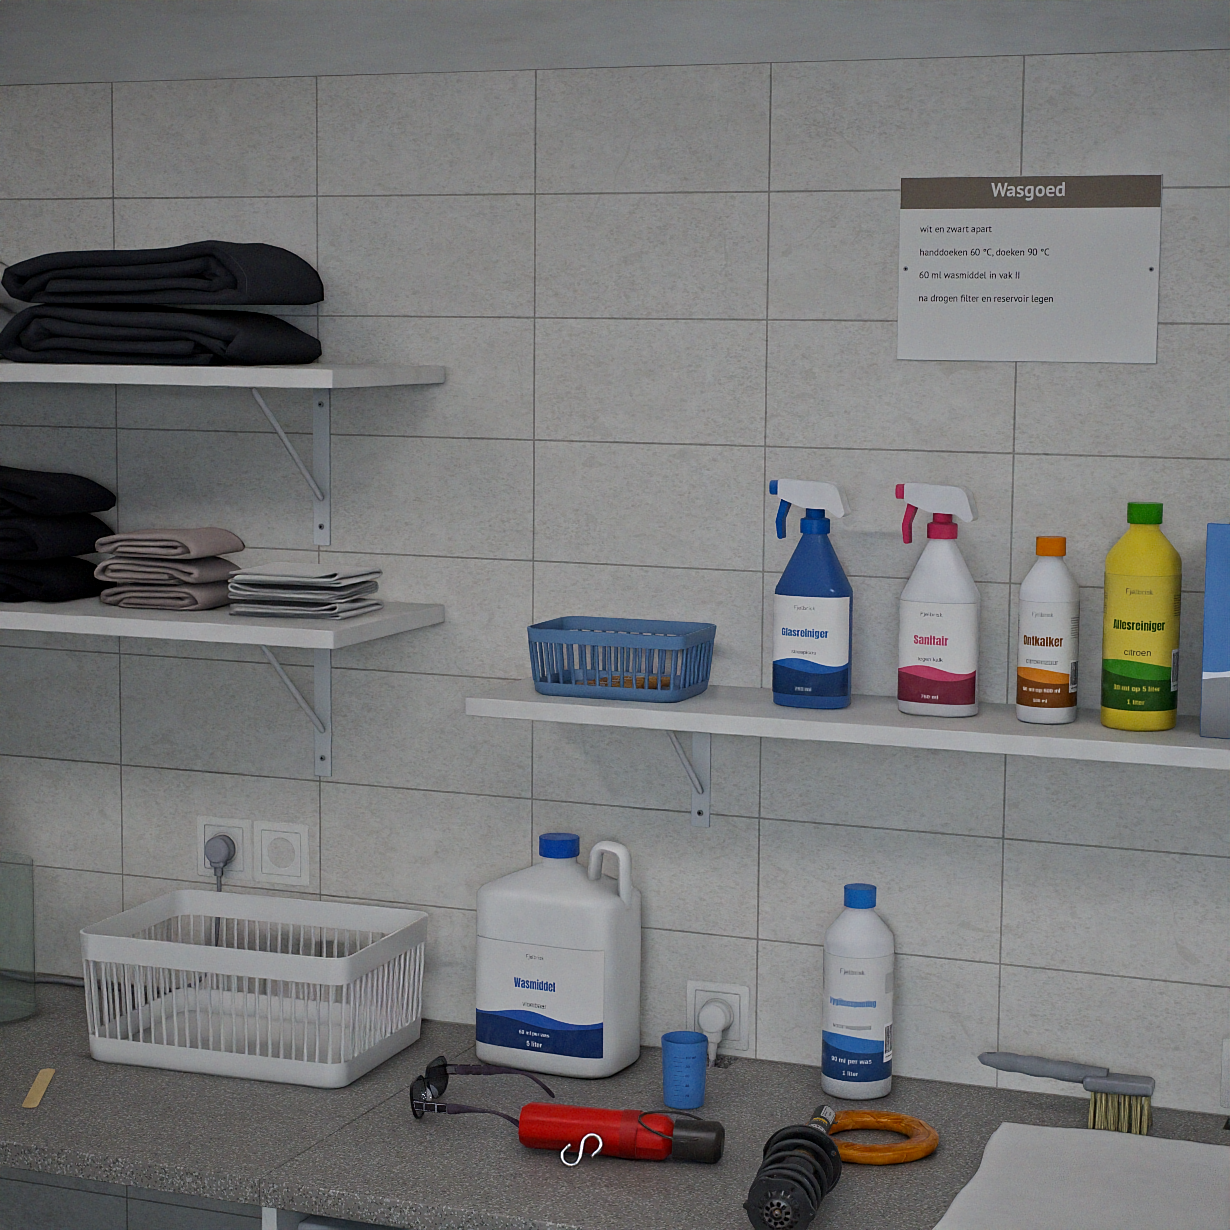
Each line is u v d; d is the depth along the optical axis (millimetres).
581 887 3044
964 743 2769
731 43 3023
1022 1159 2757
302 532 3293
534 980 3054
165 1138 2816
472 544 3206
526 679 3134
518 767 3215
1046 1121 2903
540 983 3051
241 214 3278
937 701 2858
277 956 2991
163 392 3348
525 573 3184
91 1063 3095
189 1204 3464
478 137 3146
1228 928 2907
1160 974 2941
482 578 3206
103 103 3336
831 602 2895
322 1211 2663
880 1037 2969
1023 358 2922
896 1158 2742
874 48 2961
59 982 3457
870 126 2964
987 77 2908
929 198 2943
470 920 3262
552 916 3035
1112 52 2854
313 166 3234
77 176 3362
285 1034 3212
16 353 3102
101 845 3456
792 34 2995
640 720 2907
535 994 3055
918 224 2950
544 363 3145
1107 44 2863
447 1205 2612
